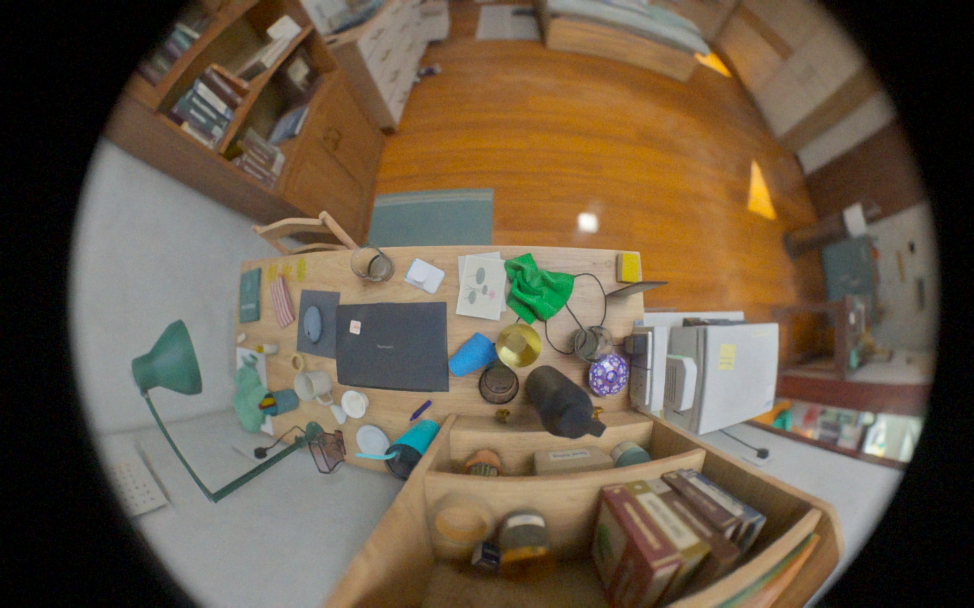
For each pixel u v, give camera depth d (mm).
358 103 1029
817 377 780
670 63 1461
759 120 1649
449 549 274
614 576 170
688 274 1388
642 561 139
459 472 467
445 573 243
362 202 1312
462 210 1426
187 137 211
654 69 1621
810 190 1502
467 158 1476
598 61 1640
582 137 1502
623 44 1414
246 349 592
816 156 1211
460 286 607
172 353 137
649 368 507
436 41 1687
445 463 423
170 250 352
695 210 1445
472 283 609
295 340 600
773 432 501
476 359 527
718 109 1615
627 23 1146
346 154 1059
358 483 482
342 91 864
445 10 1340
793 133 1301
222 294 641
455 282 619
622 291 538
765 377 536
